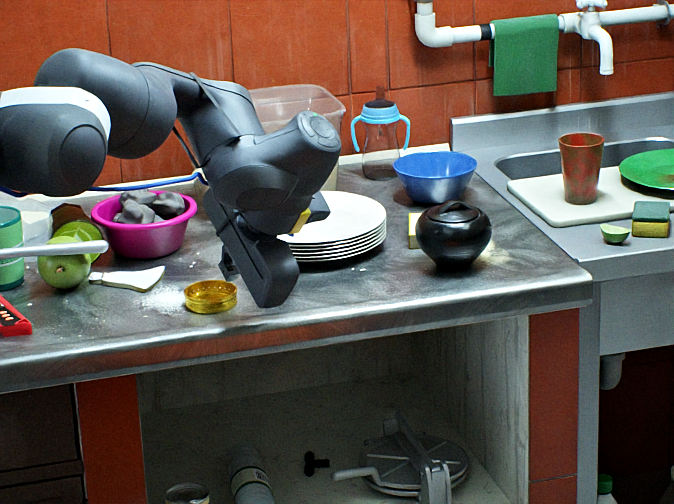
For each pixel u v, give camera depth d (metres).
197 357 2.491
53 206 3.006
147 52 2.998
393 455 2.942
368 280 2.641
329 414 3.183
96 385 2.515
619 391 3.493
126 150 2.104
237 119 2.306
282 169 2.296
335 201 2.843
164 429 3.155
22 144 1.933
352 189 3.024
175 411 3.220
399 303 2.553
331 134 2.325
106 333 2.498
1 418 2.499
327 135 2.317
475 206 2.920
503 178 3.045
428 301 2.561
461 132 3.181
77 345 2.458
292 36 3.055
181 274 2.694
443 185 2.894
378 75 3.122
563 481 2.784
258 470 2.876
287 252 2.444
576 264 2.666
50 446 2.534
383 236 2.751
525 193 2.934
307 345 2.533
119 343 2.461
